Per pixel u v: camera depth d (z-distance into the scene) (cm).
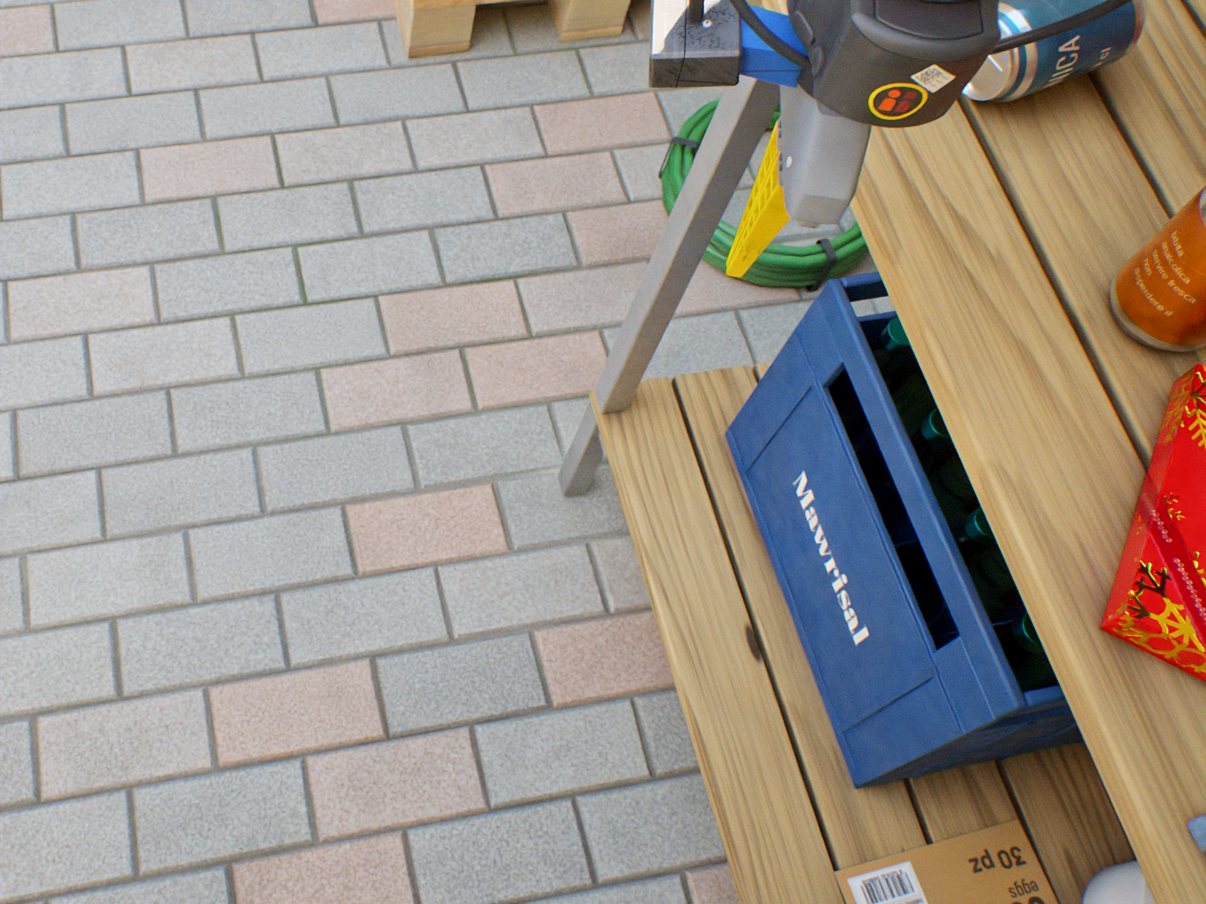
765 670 130.8
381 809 145.5
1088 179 83.2
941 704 107.5
